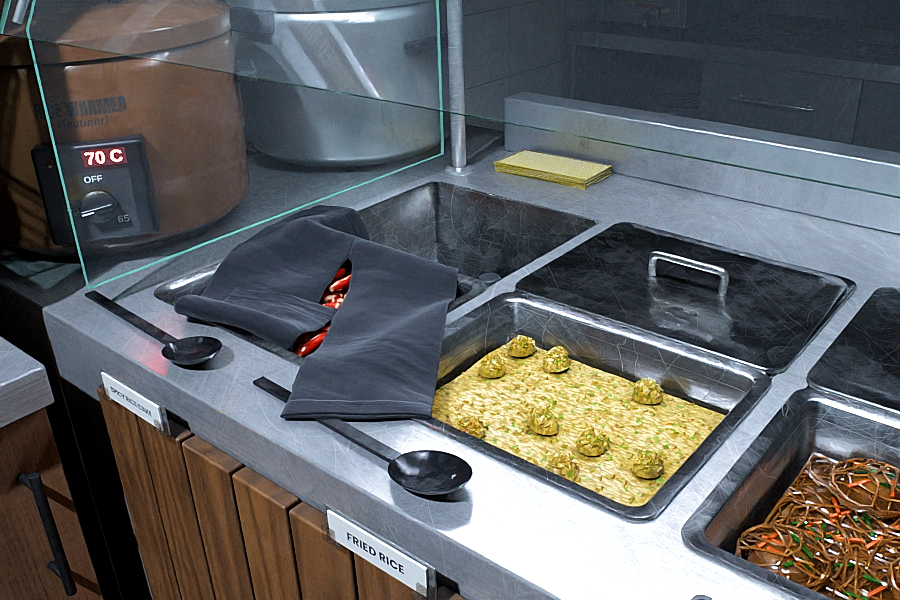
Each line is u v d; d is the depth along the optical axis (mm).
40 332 1025
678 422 818
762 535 659
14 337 1099
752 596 570
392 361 848
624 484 737
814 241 1109
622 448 785
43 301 1008
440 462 701
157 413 816
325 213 1230
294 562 767
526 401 860
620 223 1162
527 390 877
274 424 768
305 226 1157
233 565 854
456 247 1389
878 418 746
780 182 1200
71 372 1009
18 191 1040
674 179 1307
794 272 1011
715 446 715
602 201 1261
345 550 694
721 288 960
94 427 1026
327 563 722
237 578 860
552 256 1086
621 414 831
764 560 636
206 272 1063
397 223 1323
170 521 921
